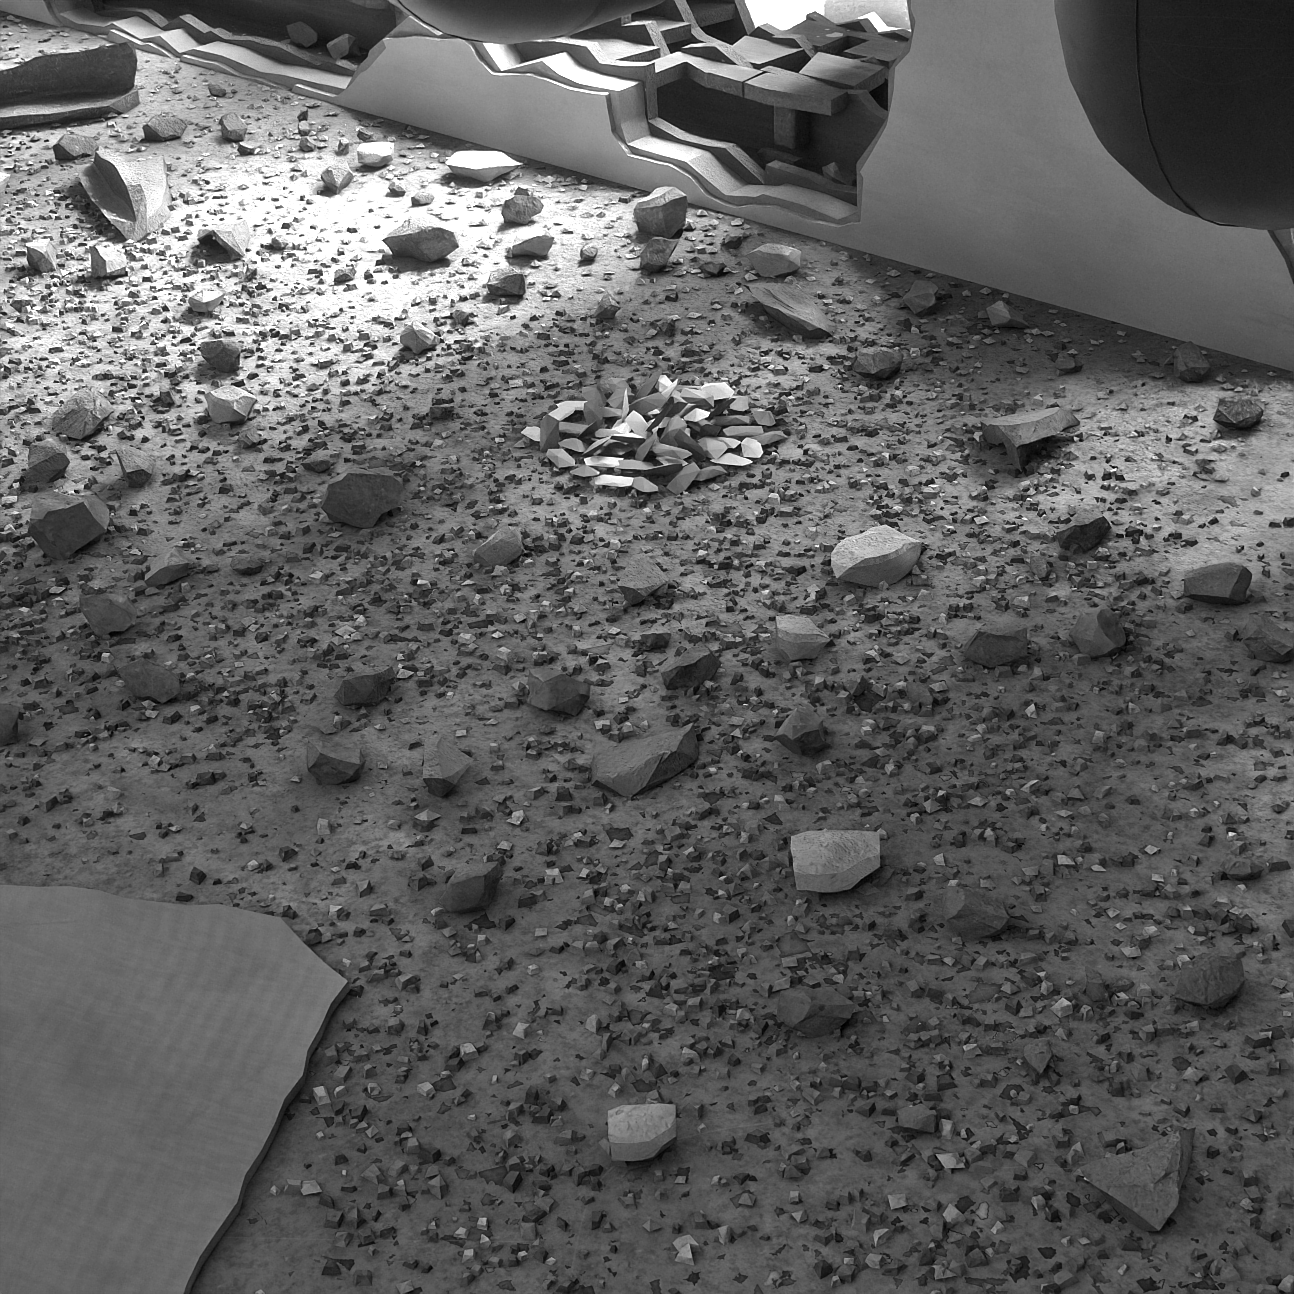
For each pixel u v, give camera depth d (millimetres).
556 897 828
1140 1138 717
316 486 1098
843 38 1458
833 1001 759
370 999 785
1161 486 1070
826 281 1282
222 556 1045
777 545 1036
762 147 1430
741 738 909
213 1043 762
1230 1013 764
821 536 1042
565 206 1389
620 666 956
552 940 808
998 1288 668
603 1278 677
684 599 999
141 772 903
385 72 1516
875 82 1400
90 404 1156
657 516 1062
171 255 1341
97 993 786
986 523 1047
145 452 1113
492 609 998
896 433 1122
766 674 944
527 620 985
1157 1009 767
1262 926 801
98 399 1165
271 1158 723
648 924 812
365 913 824
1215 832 847
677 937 807
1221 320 1182
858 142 1381
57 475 1109
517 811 868
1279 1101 729
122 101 1557
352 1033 770
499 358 1212
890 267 1292
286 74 1590
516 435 1136
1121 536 1031
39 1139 727
